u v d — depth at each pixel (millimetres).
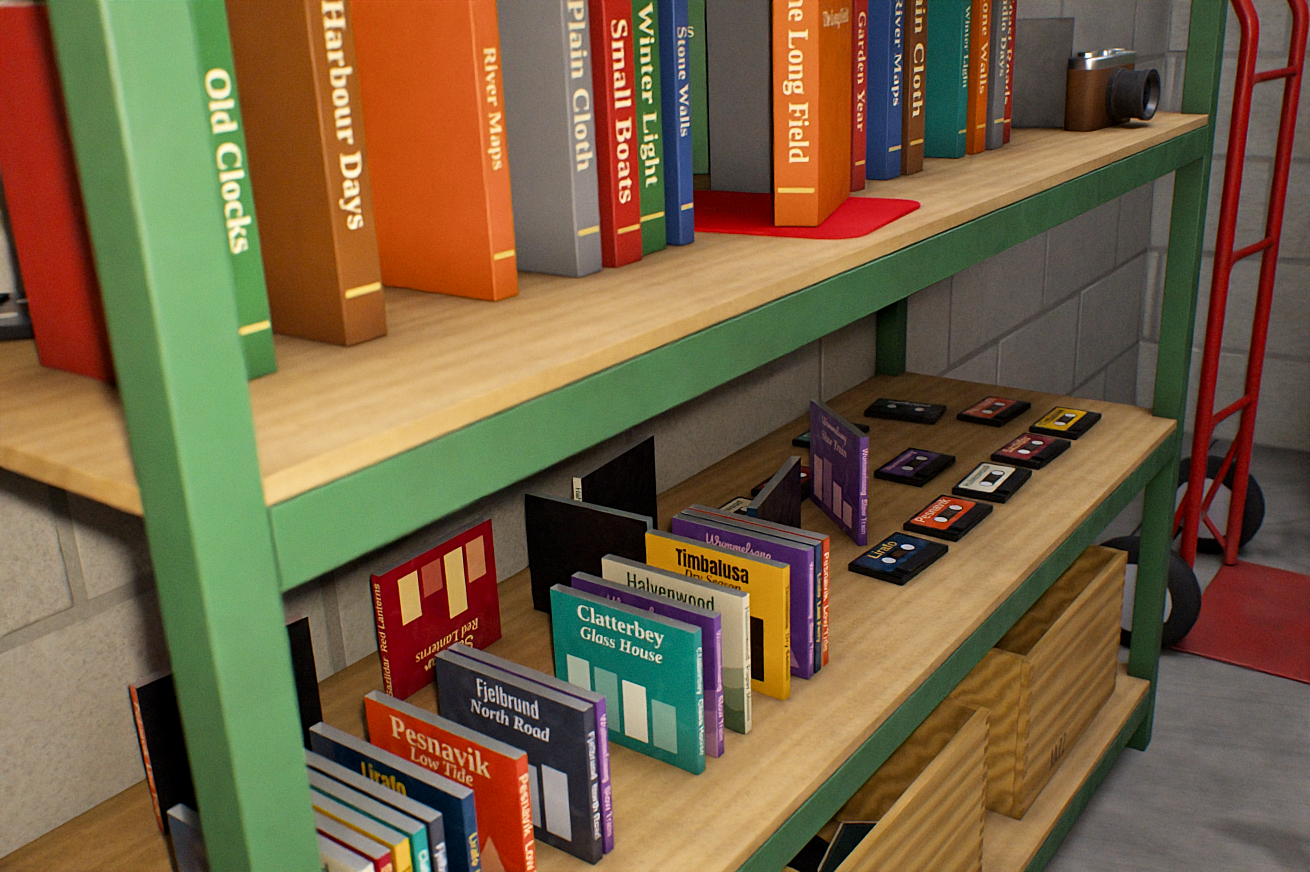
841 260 875
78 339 658
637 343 701
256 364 648
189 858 767
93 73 439
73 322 656
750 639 1091
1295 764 1844
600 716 870
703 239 952
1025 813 1569
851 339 1894
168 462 484
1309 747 1882
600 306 766
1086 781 1648
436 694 1123
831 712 1069
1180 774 1833
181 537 495
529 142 833
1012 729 1525
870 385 1916
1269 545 2534
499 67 756
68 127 606
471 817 776
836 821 1557
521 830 821
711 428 1623
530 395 636
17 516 904
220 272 478
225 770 529
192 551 493
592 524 1189
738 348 783
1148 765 1856
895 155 1191
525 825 822
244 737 525
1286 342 2947
